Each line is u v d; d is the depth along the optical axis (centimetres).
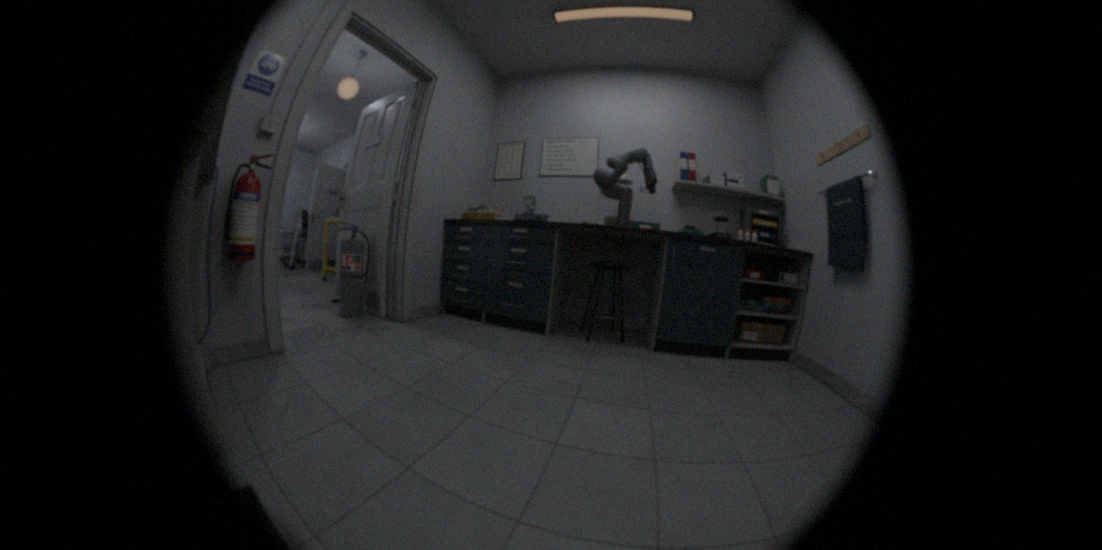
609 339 191.3
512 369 126.3
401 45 119.7
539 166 243.8
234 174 53.7
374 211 179.4
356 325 150.8
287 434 42.2
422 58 142.2
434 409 81.2
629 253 218.9
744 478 43.0
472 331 181.7
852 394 54.3
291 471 31.3
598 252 228.1
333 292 232.2
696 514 36.2
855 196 62.5
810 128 98.4
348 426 58.2
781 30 78.2
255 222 63.3
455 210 227.9
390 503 36.7
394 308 176.7
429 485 46.2
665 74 194.7
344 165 426.5
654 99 201.8
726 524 29.7
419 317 194.6
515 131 251.3
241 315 64.7
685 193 199.4
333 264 286.5
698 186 180.8
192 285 38.1
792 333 129.2
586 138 226.0
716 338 146.7
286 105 68.3
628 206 172.5
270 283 80.1
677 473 53.0
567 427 80.2
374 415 68.3
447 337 161.6
